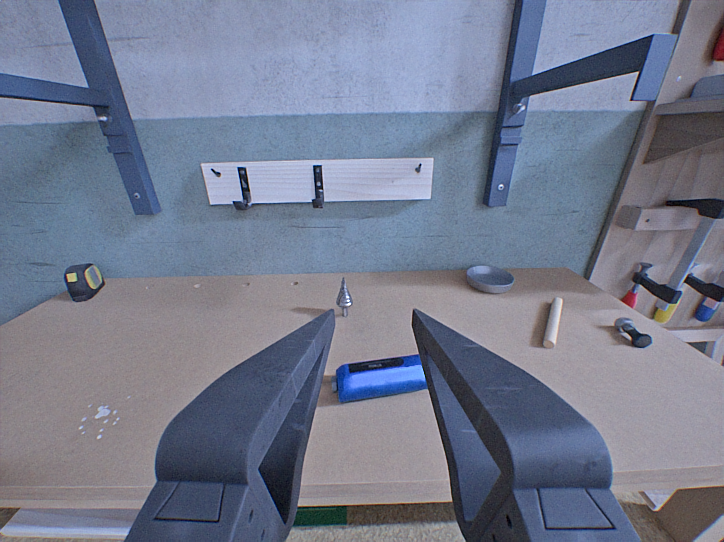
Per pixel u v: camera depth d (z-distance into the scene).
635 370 0.371
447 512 0.424
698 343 0.786
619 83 0.501
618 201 0.582
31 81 0.353
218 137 0.530
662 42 0.247
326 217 0.604
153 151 0.539
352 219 0.607
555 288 0.574
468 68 0.489
